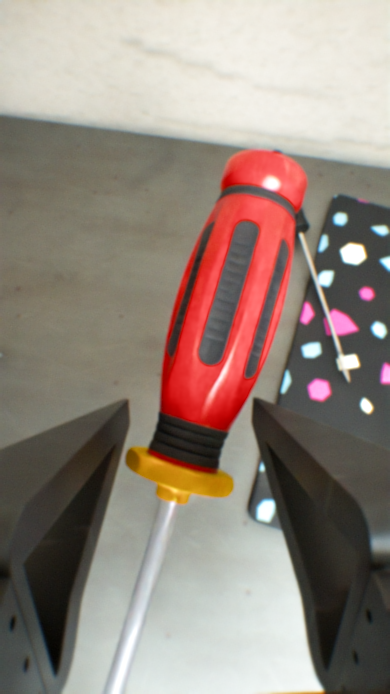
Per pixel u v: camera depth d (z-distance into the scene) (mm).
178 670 301
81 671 299
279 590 320
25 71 427
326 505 85
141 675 299
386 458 89
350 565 101
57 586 96
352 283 403
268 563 326
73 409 361
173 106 440
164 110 446
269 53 375
